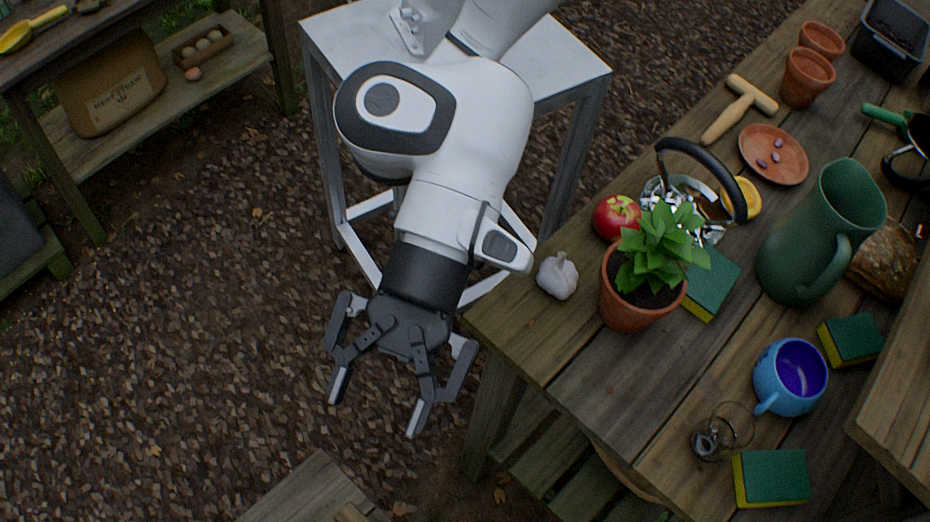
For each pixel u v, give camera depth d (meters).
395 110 0.539
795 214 0.816
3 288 1.652
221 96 2.260
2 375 1.627
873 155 1.090
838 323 0.847
